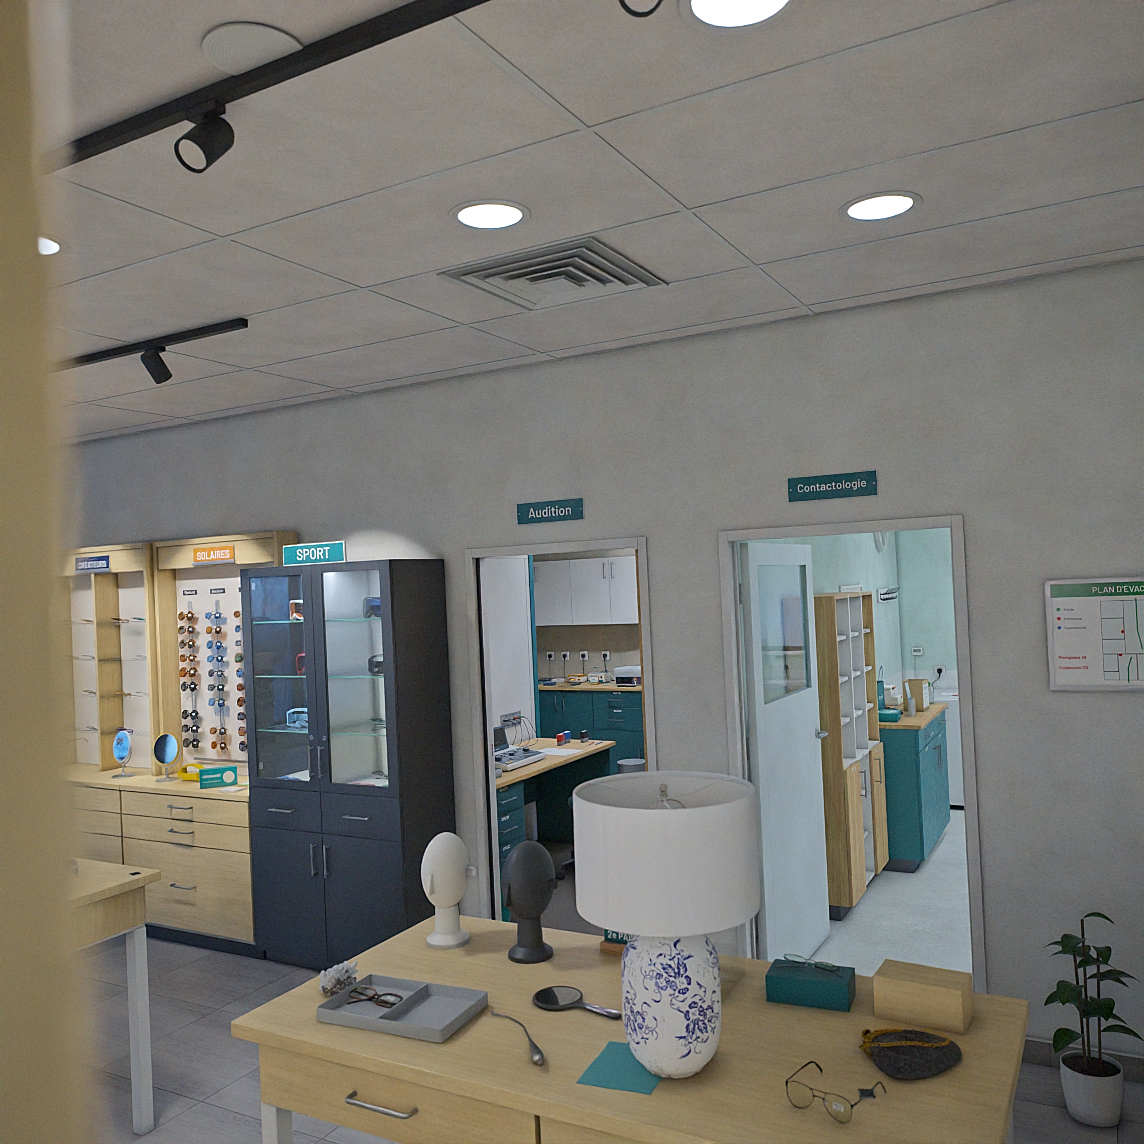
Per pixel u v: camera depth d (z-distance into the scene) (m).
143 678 5.923
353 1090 2.046
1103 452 3.482
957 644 3.763
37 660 0.100
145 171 2.375
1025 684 3.612
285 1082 2.139
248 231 2.784
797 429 4.011
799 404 4.006
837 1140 1.624
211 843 5.080
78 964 0.103
